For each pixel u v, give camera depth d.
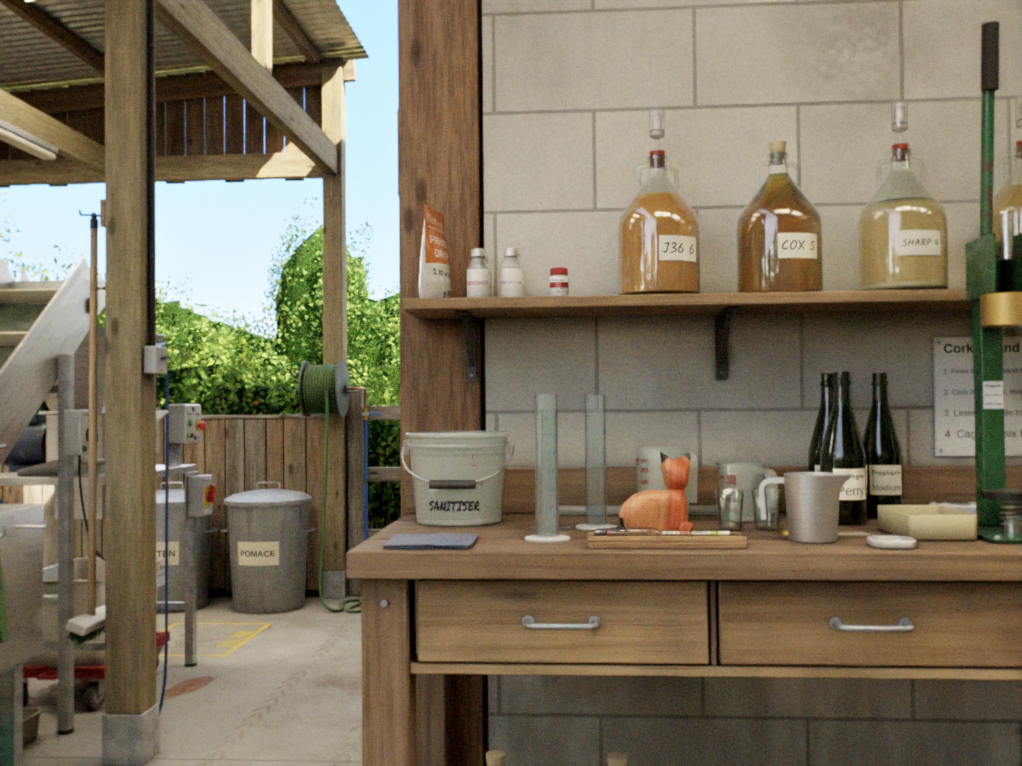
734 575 1.587
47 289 3.636
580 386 2.214
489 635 1.649
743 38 2.205
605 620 1.636
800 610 1.614
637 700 2.191
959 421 2.150
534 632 1.644
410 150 2.248
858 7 2.189
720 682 2.179
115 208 3.219
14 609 2.878
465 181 2.238
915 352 2.165
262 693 3.960
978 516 1.851
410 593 1.678
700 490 2.165
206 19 3.879
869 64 2.185
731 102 2.204
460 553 1.619
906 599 1.603
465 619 1.652
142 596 3.197
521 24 2.241
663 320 2.205
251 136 6.151
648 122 2.216
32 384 3.361
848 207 2.182
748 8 2.206
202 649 4.695
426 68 2.250
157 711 3.288
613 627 1.635
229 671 4.296
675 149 2.211
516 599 1.647
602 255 2.217
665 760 2.184
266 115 4.775
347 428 6.072
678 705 2.185
